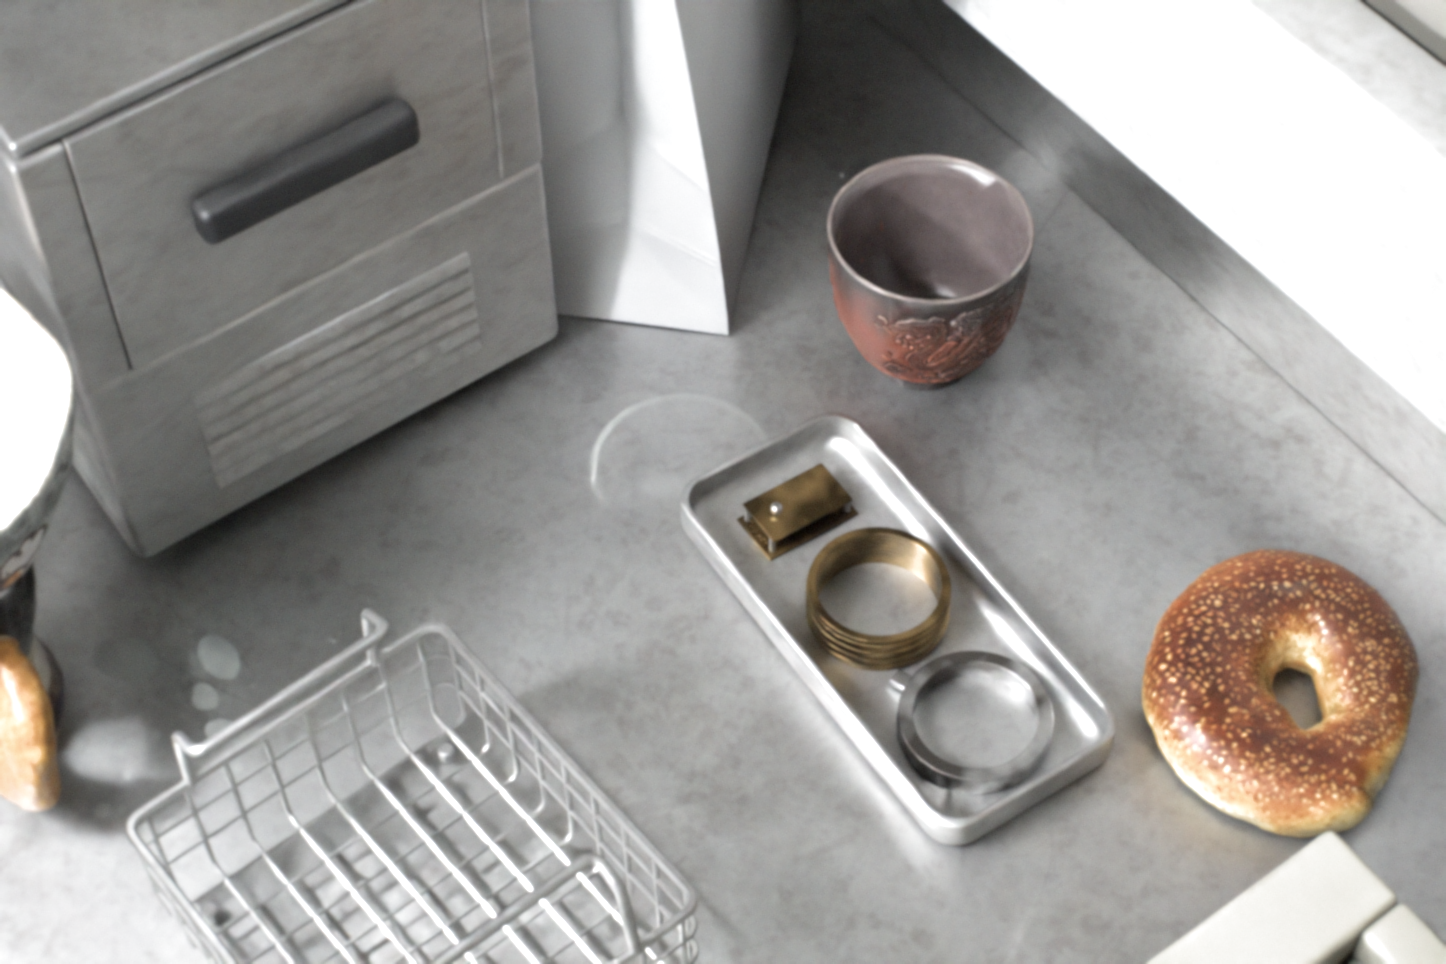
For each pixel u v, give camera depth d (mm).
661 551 882
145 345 792
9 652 755
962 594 866
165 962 776
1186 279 958
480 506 894
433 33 783
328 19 750
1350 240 800
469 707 839
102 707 837
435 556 879
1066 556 882
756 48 951
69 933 782
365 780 821
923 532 881
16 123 711
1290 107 792
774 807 816
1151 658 831
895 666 844
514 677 847
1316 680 839
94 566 874
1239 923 697
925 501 875
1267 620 832
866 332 892
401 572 875
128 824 740
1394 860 805
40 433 752
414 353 881
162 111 731
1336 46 774
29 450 761
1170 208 944
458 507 893
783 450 897
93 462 840
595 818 766
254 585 870
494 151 838
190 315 797
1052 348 944
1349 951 704
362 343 860
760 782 822
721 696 844
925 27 1030
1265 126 809
